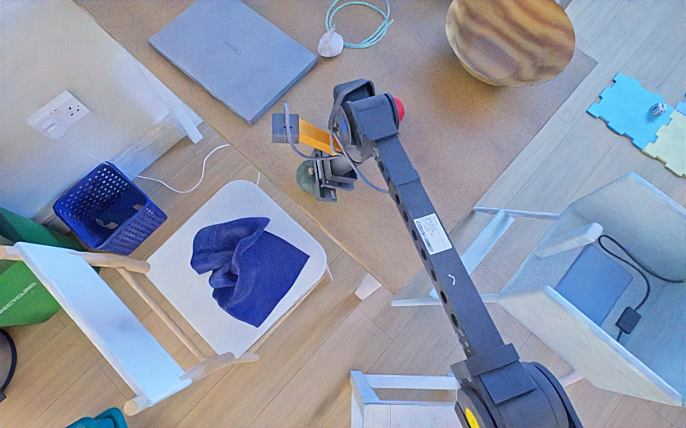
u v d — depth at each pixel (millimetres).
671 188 1562
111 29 829
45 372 1292
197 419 1261
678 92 1707
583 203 895
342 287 1405
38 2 870
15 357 1296
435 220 418
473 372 331
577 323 668
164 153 1550
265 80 772
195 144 1566
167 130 1472
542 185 1551
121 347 583
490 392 320
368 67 817
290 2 865
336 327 1361
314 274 966
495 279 1429
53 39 948
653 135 1625
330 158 595
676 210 733
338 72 811
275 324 1142
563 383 947
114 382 1288
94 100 1156
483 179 744
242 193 1027
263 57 789
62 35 958
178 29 805
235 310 906
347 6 866
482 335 358
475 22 826
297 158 747
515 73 810
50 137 1099
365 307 1385
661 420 1297
